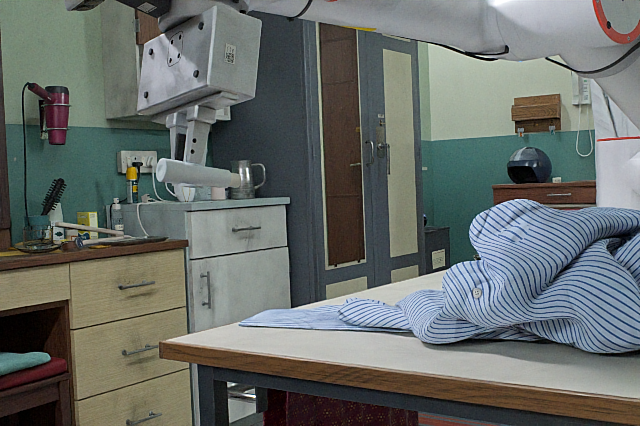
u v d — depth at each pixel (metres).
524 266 0.743
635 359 0.720
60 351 2.312
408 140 3.706
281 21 3.111
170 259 2.598
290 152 3.124
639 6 0.947
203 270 2.723
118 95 2.884
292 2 0.840
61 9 2.778
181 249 2.639
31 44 2.679
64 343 2.298
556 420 0.663
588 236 0.767
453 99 4.926
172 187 3.210
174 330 2.610
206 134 0.648
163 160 0.624
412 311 0.856
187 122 0.672
